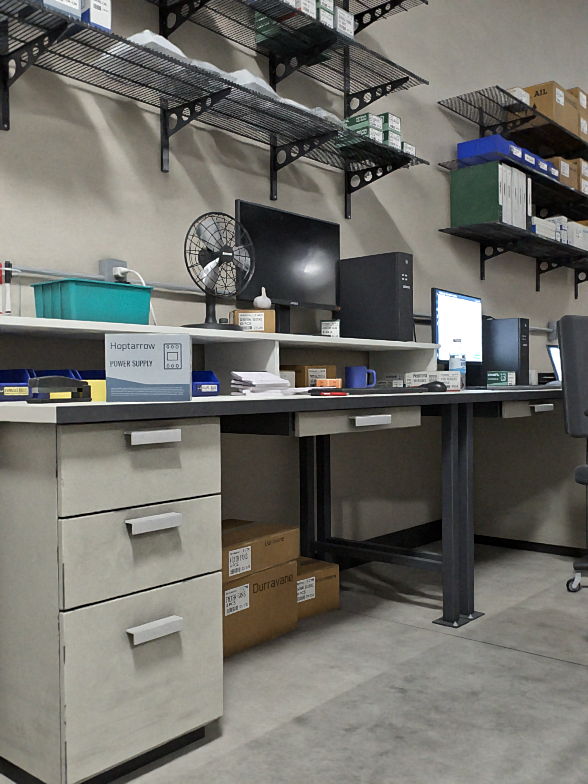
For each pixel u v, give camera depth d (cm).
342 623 248.9
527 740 166.5
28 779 147.4
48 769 140.9
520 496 354.2
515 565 325.1
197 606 161.1
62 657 137.4
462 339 353.3
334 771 154.0
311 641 231.8
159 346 157.8
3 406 143.7
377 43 339.2
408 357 319.9
